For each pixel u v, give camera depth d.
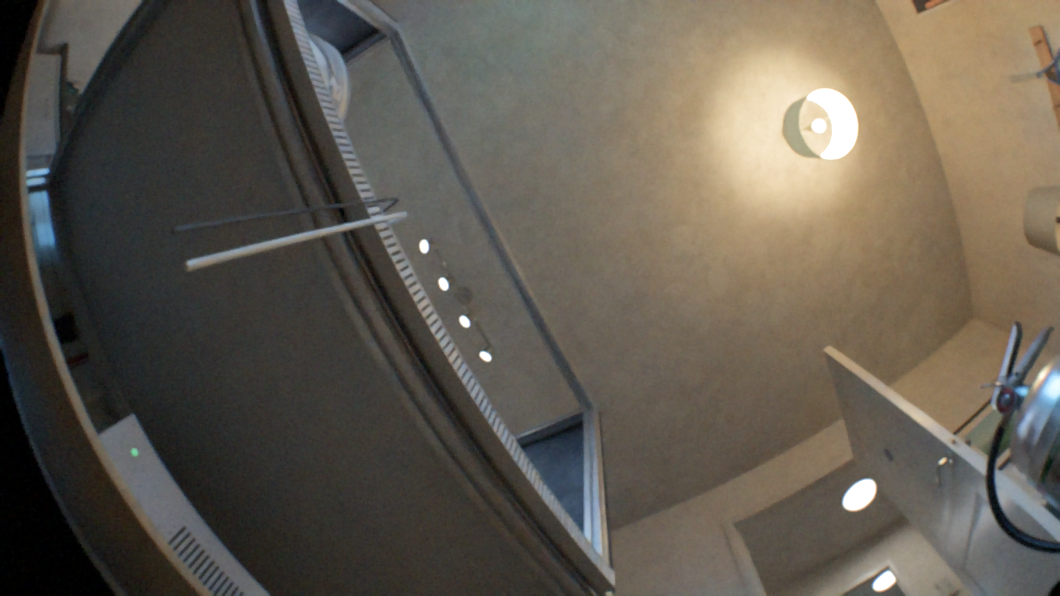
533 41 2.187
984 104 1.678
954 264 2.351
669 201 2.295
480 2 2.156
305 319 0.591
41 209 0.581
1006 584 0.551
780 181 2.283
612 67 2.207
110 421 0.624
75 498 0.148
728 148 2.260
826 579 2.527
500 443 0.601
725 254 2.331
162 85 0.538
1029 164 1.488
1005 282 1.963
